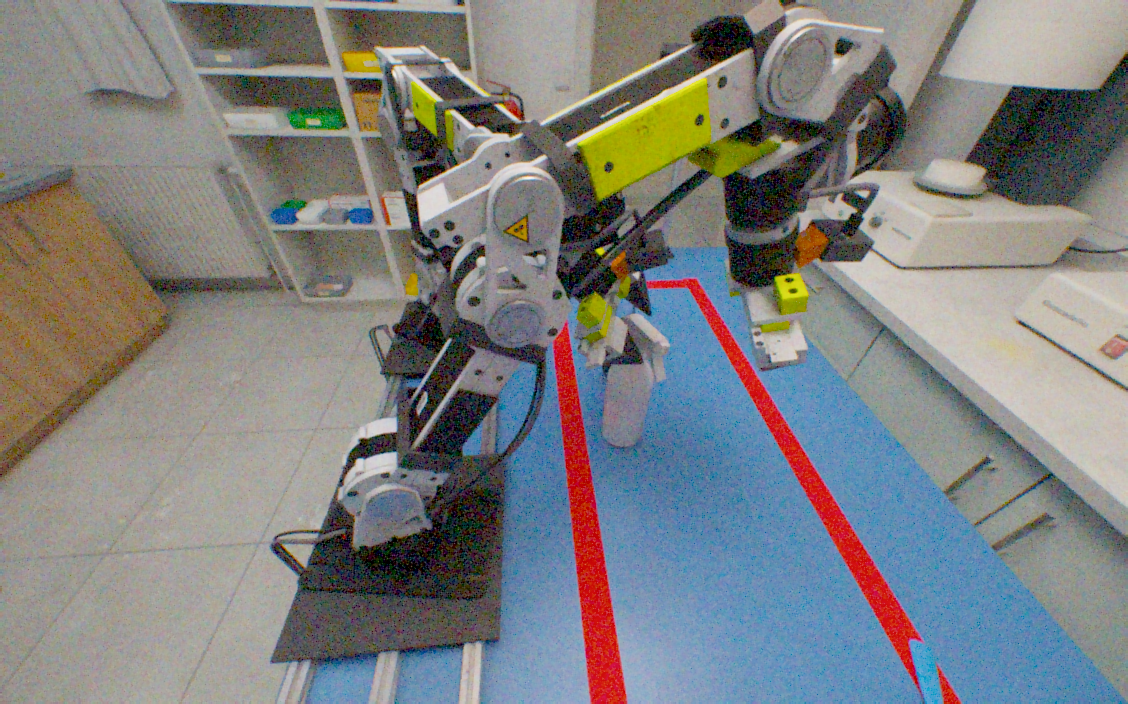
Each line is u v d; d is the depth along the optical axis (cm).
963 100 122.1
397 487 36.3
